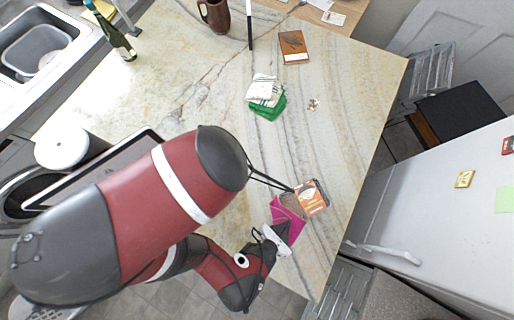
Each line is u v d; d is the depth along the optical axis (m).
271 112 1.021
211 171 0.205
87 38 1.233
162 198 0.196
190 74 1.136
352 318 0.938
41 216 0.193
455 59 1.583
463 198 0.652
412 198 0.880
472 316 0.738
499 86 1.588
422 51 1.570
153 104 1.083
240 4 1.285
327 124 1.043
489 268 0.498
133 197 0.194
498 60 1.477
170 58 1.169
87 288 0.188
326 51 1.176
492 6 1.279
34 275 0.174
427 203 0.783
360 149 1.003
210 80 1.124
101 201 0.190
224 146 0.225
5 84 1.144
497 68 1.516
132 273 0.218
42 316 1.480
